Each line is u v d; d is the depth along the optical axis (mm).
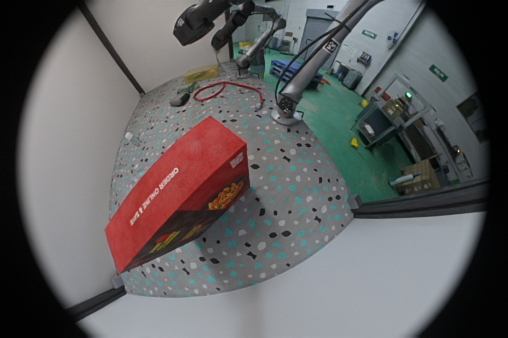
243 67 468
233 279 182
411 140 1386
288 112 339
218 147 88
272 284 159
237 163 106
